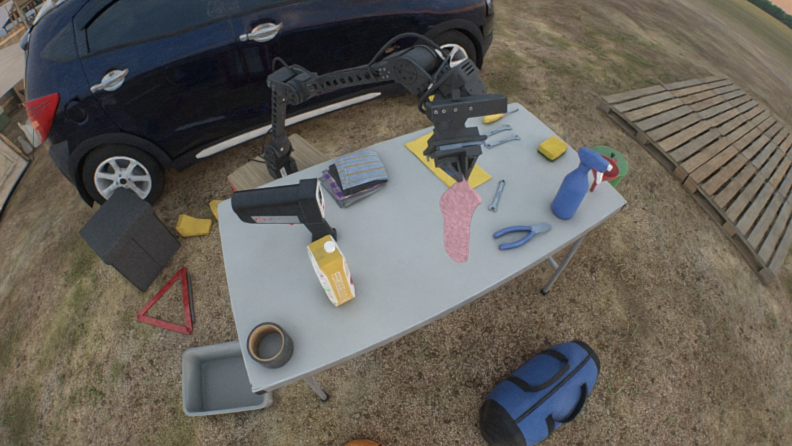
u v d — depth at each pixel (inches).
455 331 56.35
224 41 58.42
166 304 60.39
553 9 178.53
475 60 93.54
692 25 217.70
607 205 36.29
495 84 108.72
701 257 60.59
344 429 46.25
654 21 195.95
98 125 54.72
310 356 27.13
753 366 41.01
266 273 32.57
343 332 28.53
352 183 38.31
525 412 39.10
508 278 31.76
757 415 34.15
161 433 43.41
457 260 29.22
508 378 46.33
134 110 57.82
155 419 44.92
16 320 54.14
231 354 52.49
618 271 61.04
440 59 22.10
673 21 210.76
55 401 43.09
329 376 52.03
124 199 58.68
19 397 41.19
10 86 83.55
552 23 157.94
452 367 52.25
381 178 38.66
